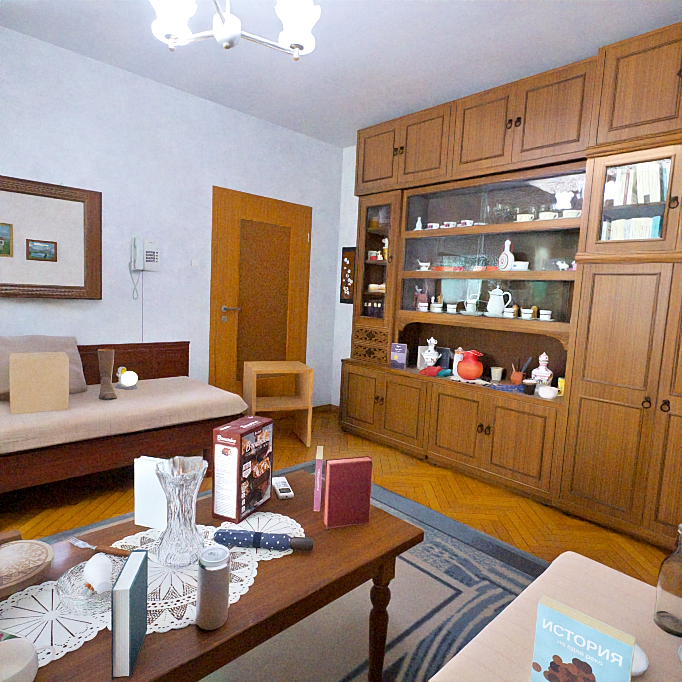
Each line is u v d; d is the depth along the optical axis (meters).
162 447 2.594
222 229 3.586
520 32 2.360
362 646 1.534
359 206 3.789
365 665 1.456
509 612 1.008
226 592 0.949
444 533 2.299
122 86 3.007
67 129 2.819
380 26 2.370
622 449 2.344
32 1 2.308
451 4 2.164
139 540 1.259
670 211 2.163
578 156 2.513
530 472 2.720
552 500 2.658
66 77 2.786
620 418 2.346
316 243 4.299
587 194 2.422
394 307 3.562
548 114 2.622
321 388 4.547
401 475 3.034
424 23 2.325
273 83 3.087
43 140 2.741
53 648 0.820
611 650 0.682
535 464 2.697
